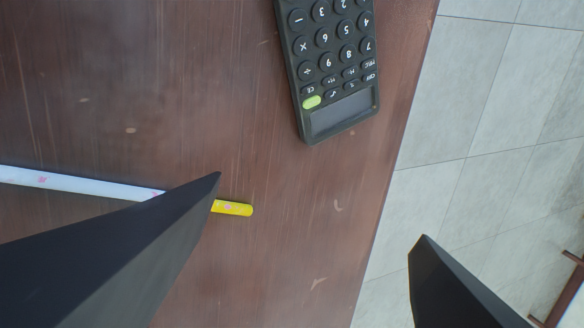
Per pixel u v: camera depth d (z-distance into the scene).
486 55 1.552
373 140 0.320
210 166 0.253
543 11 1.615
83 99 0.198
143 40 0.200
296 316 0.375
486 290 0.093
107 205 0.229
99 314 0.058
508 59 1.638
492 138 1.850
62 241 0.061
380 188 0.352
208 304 0.308
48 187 0.200
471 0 1.374
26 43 0.176
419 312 0.107
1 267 0.052
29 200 0.206
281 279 0.339
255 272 0.318
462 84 1.556
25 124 0.190
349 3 0.237
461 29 1.413
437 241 2.022
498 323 0.080
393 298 2.055
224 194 0.268
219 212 0.273
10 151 0.191
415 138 1.555
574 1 1.697
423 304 0.106
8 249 0.055
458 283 0.094
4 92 0.180
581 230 3.192
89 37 0.187
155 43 0.203
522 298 3.191
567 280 3.658
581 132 2.337
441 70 1.456
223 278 0.303
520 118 1.900
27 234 0.213
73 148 0.206
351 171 0.323
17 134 0.190
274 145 0.271
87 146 0.209
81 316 0.052
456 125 1.657
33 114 0.189
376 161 0.333
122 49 0.197
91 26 0.186
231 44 0.224
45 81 0.186
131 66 0.202
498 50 1.577
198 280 0.291
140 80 0.208
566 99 2.056
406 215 1.767
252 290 0.326
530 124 1.977
